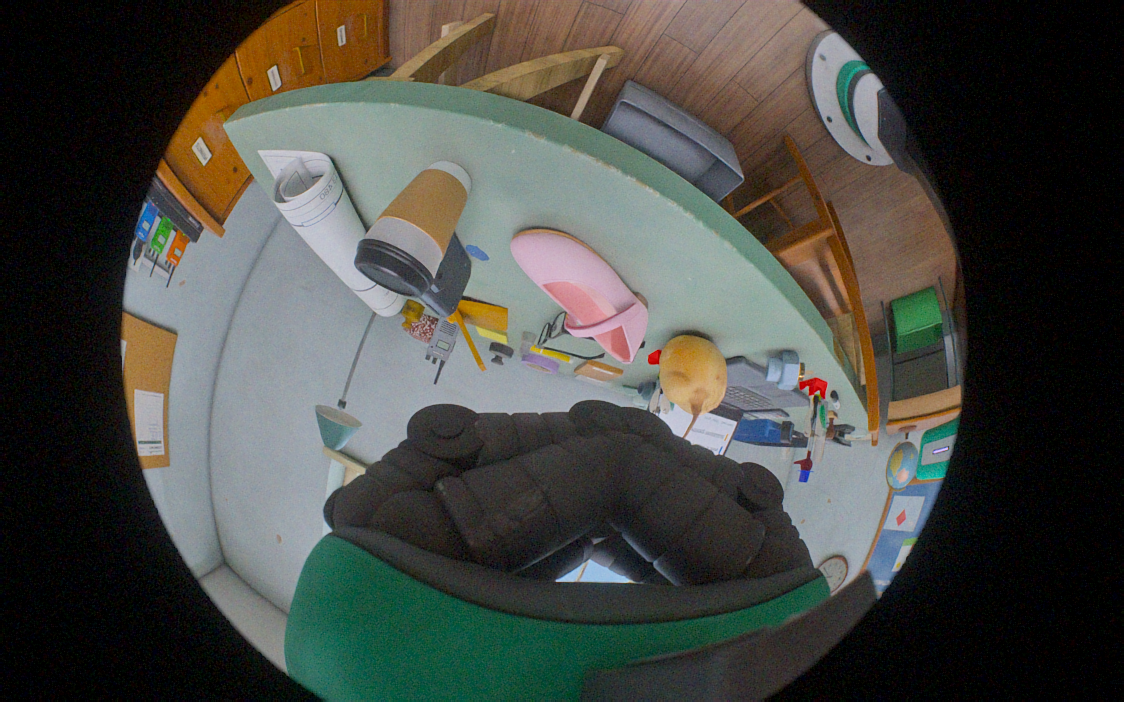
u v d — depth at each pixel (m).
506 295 0.421
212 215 0.207
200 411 0.395
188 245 0.234
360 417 0.742
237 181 0.245
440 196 0.166
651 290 0.278
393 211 0.149
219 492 0.383
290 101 0.096
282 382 0.663
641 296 0.291
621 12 0.287
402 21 0.317
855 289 0.247
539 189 0.192
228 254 0.483
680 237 0.189
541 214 0.221
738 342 0.308
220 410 0.505
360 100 0.116
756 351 0.309
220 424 0.491
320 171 0.196
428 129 0.147
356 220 0.264
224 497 0.393
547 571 0.052
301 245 0.764
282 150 0.151
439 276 0.268
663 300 0.288
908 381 0.436
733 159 0.521
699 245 0.188
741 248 0.177
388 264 0.144
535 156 0.160
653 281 0.261
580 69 0.362
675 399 0.327
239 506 0.429
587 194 0.183
